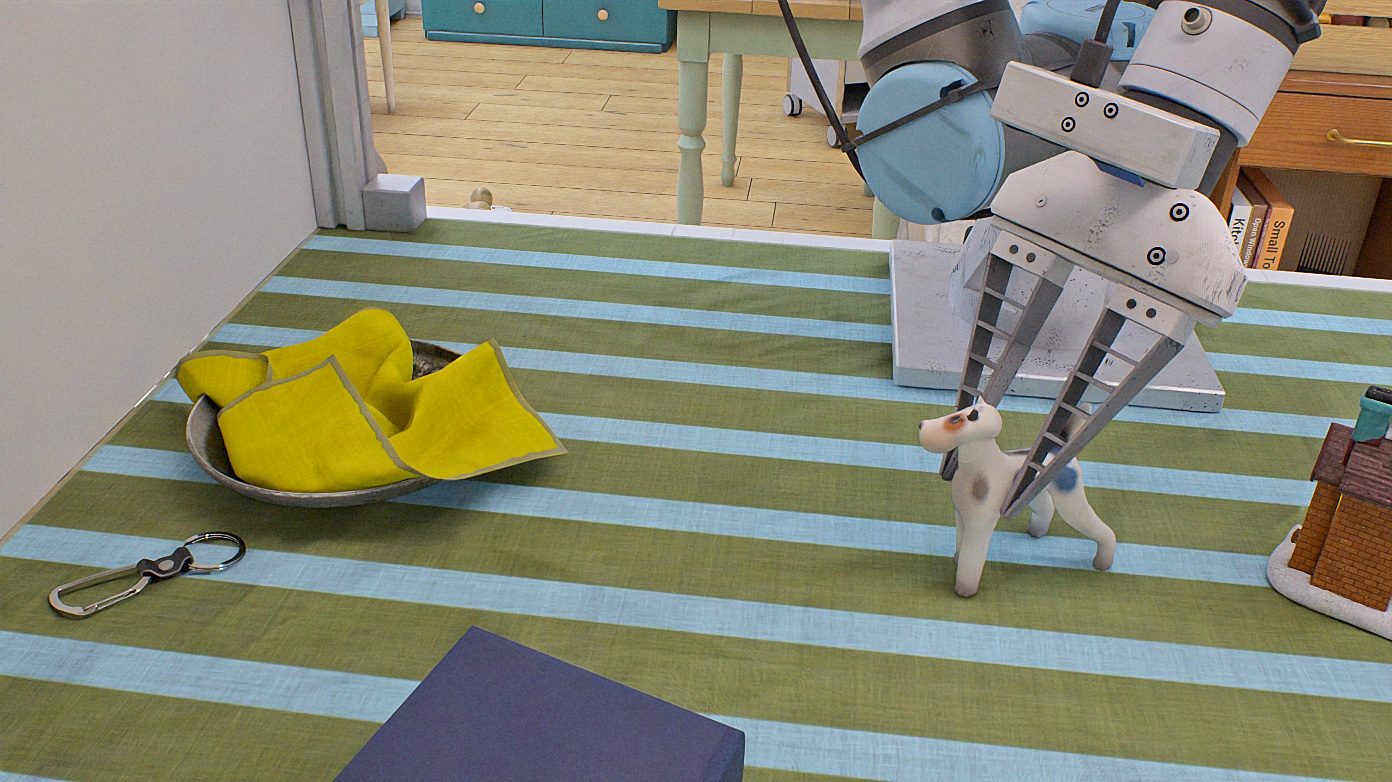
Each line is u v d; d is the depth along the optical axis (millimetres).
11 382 610
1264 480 695
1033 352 788
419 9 5392
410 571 602
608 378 775
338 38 890
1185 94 515
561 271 913
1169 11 527
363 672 540
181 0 738
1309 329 866
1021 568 618
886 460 702
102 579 583
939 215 675
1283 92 2154
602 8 4876
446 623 570
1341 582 586
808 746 510
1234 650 569
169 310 758
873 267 936
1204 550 636
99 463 675
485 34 4981
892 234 2602
